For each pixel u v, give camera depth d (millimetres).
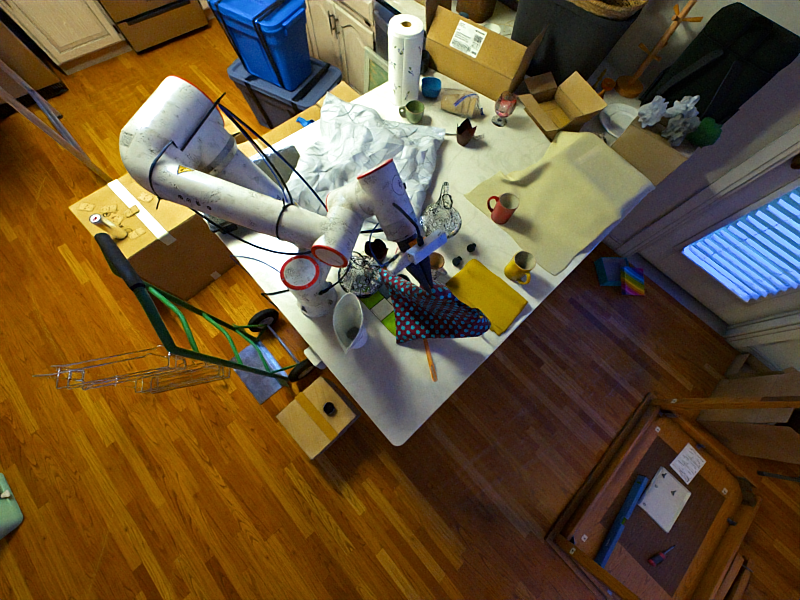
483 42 1291
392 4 1658
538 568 1552
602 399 1873
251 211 533
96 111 2408
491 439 1751
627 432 1793
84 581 1421
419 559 1533
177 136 537
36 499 1517
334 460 1662
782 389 1579
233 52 2749
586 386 1894
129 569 1446
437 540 1565
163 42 2735
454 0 1678
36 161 2209
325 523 1560
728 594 1548
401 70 1212
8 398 1665
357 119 1197
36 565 1430
